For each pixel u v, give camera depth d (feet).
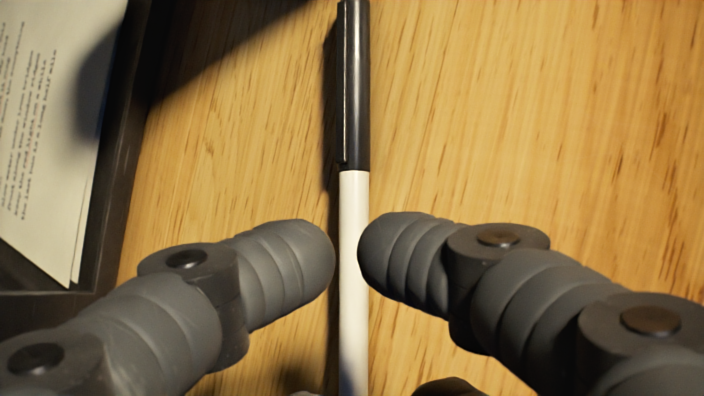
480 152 0.603
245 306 0.362
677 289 0.485
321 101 0.727
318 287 0.402
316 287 0.400
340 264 0.654
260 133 0.782
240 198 0.795
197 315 0.324
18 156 1.153
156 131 0.915
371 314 0.663
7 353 0.264
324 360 0.696
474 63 0.613
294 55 0.758
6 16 1.263
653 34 0.510
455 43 0.627
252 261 0.371
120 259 0.948
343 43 0.664
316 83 0.734
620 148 0.522
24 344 0.271
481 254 0.339
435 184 0.630
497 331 0.315
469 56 0.617
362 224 0.653
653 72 0.508
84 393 0.246
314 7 0.745
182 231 0.860
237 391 0.774
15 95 1.189
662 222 0.496
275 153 0.764
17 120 1.171
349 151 0.657
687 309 0.261
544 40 0.571
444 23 0.637
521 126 0.579
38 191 1.086
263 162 0.775
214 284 0.341
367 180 0.663
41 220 1.069
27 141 1.133
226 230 0.806
